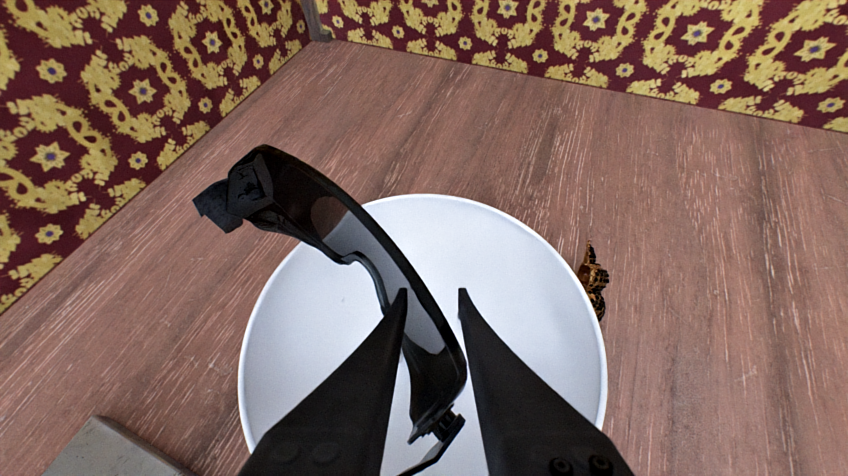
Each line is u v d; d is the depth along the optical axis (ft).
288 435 0.213
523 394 0.253
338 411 0.236
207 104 1.757
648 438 0.959
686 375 1.044
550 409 0.235
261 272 1.319
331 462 0.193
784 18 1.371
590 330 0.782
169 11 1.472
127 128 1.460
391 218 1.052
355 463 0.194
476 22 1.851
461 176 1.547
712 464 0.920
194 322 1.218
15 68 1.116
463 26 1.894
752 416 0.977
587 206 1.419
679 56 1.605
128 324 1.226
